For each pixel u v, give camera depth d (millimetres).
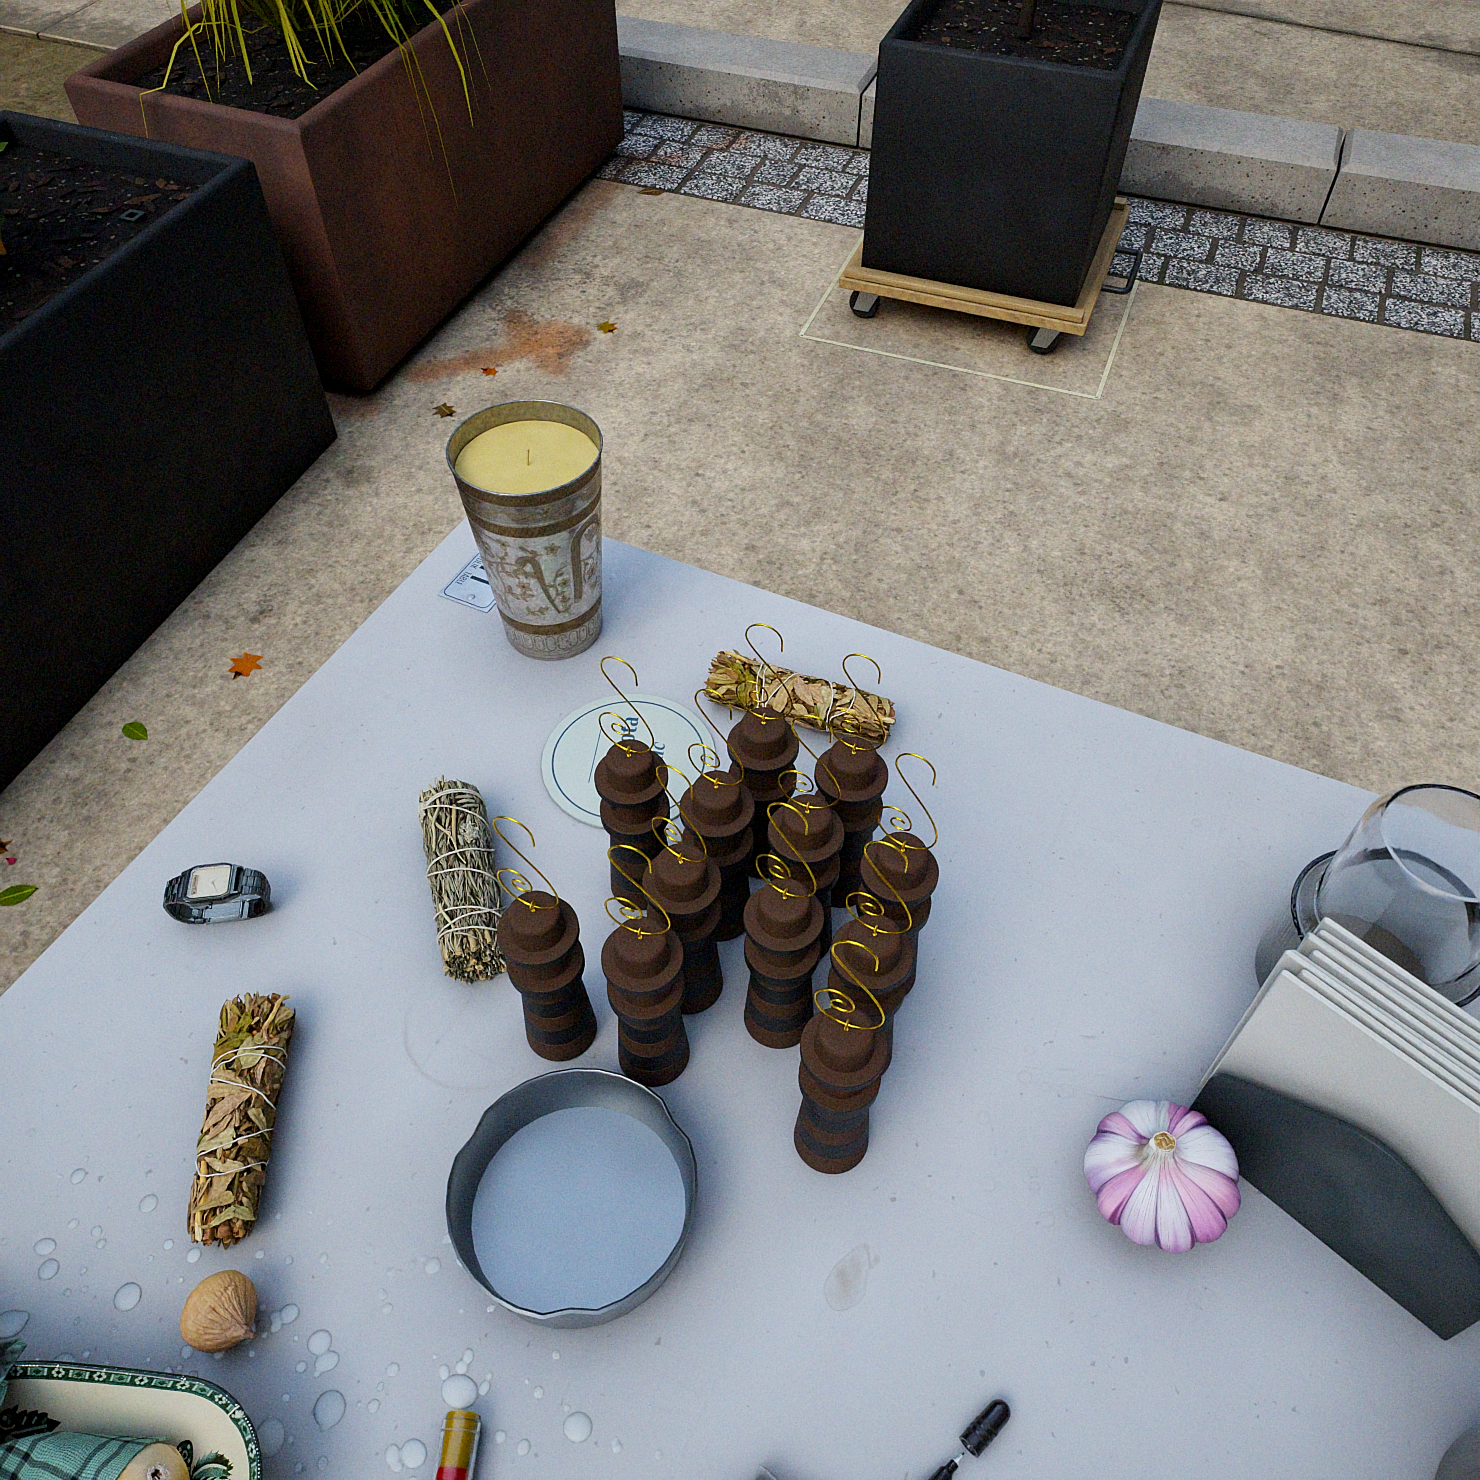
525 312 2305
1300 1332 488
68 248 1633
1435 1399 473
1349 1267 504
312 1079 554
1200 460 2025
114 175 1753
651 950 480
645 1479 456
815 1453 461
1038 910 611
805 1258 505
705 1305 494
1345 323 2280
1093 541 1898
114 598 1680
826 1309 493
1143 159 2515
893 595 1822
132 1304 494
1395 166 2389
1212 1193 481
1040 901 614
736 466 2015
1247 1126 503
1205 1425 467
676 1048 538
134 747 1635
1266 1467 459
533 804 652
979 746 678
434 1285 499
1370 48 3046
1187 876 624
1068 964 592
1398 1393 475
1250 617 1793
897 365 2197
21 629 1546
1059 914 609
